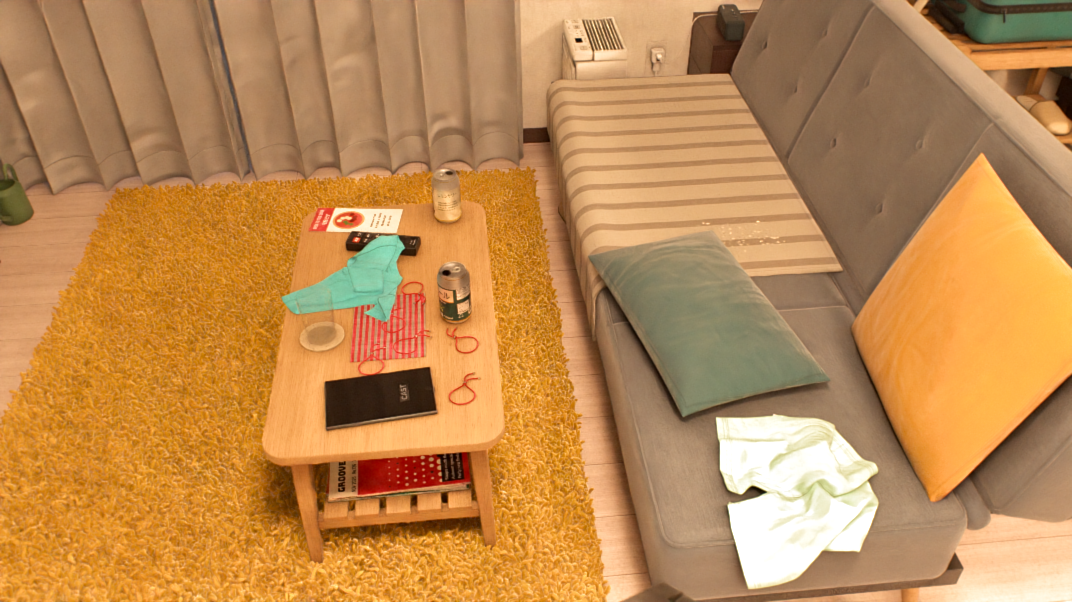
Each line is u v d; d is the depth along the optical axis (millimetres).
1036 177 1526
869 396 1698
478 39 2848
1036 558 1882
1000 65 2687
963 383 1440
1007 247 1431
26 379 2284
